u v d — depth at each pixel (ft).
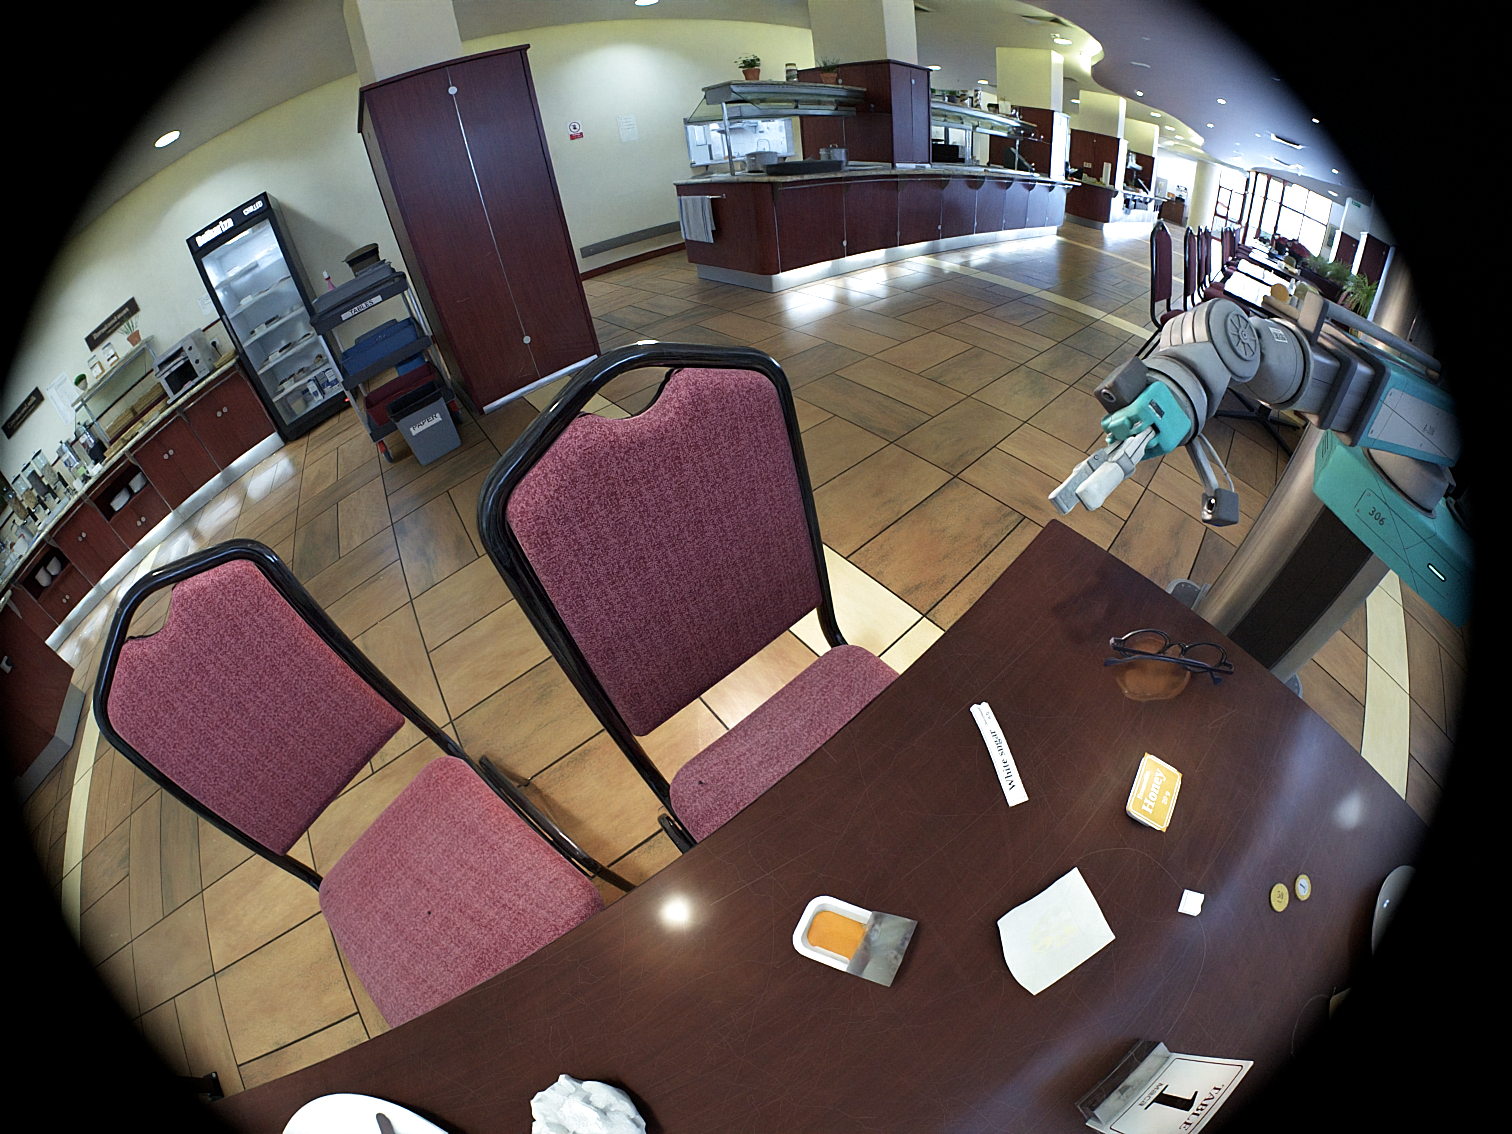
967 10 8.264
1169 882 0.775
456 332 7.279
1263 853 0.715
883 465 5.904
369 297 6.010
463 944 1.594
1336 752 0.782
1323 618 1.717
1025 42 10.258
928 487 5.544
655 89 11.726
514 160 6.024
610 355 1.454
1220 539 4.415
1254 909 0.633
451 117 4.944
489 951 1.582
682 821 2.054
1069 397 6.757
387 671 4.619
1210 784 0.897
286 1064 1.795
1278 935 0.553
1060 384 7.060
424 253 6.131
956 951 0.818
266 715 1.634
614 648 1.803
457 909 1.702
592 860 2.120
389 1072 0.649
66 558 6.466
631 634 1.824
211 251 5.994
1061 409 6.517
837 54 9.017
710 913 0.956
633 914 0.965
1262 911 0.618
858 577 4.763
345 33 4.345
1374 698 2.492
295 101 5.969
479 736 4.023
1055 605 1.380
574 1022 0.791
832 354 8.230
